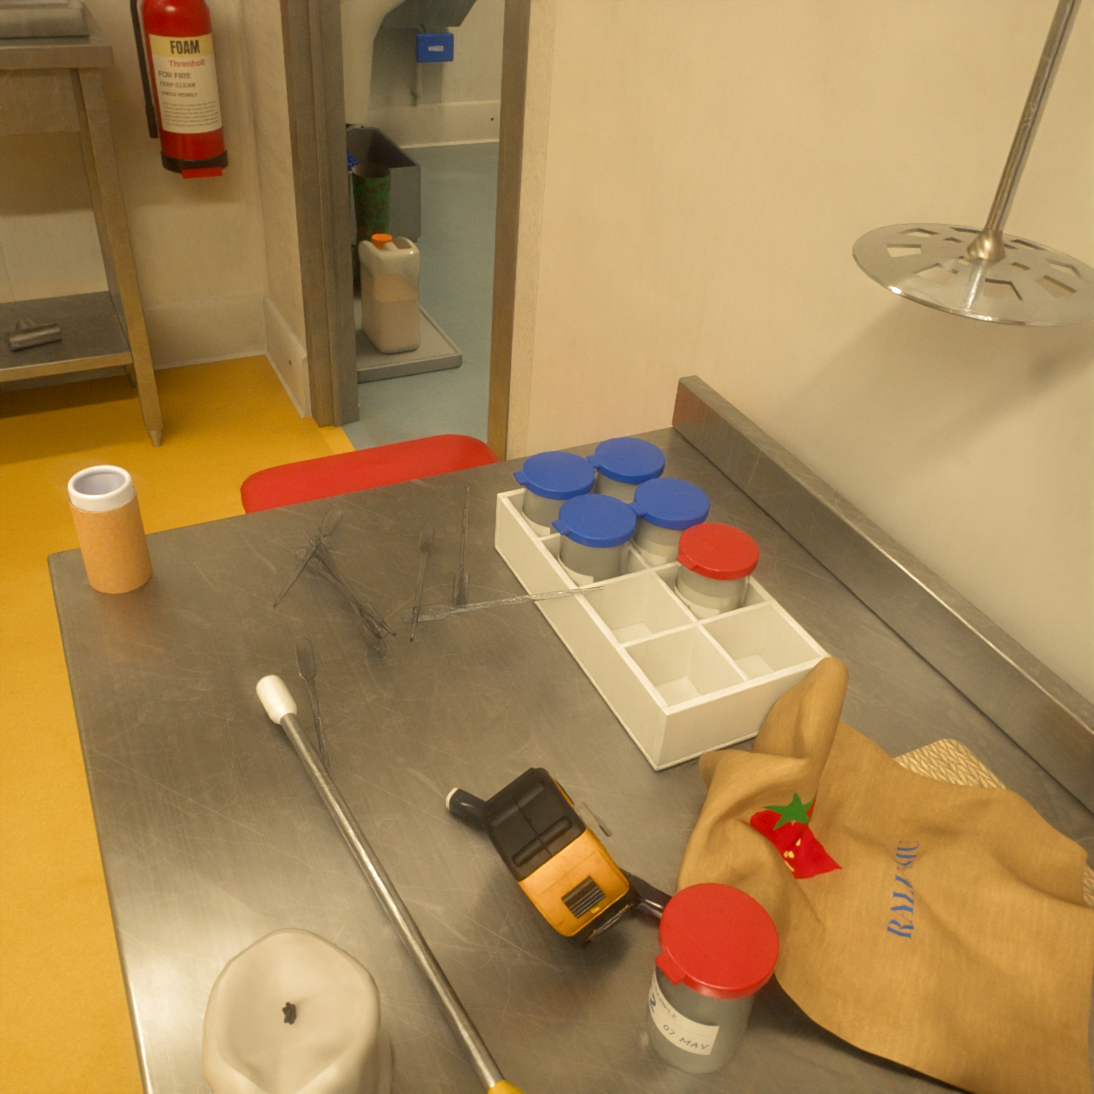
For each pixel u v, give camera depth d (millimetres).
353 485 1262
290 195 2366
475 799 580
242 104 2536
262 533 781
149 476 2395
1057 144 625
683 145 966
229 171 2616
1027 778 637
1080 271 578
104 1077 1324
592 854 484
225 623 699
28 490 2319
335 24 2095
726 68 886
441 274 3437
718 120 911
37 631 1963
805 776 537
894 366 785
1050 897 531
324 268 2372
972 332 712
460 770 612
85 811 1646
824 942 532
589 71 1087
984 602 756
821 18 775
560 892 482
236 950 512
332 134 2217
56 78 1969
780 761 536
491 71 4507
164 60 2272
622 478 732
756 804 550
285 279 2601
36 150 2399
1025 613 724
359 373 2791
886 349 789
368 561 763
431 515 814
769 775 531
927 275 737
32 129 2000
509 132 1281
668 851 576
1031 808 599
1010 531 720
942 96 692
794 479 804
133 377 2688
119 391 2691
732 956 442
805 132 817
